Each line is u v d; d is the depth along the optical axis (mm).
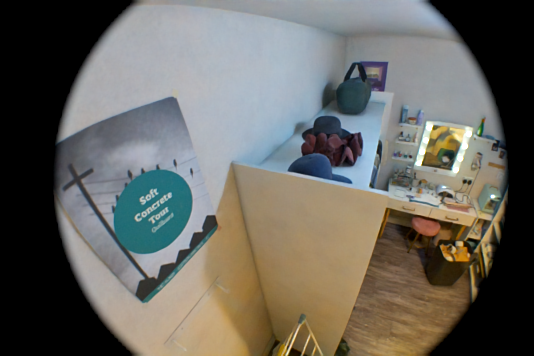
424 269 2218
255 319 1283
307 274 915
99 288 398
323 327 1152
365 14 784
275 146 1072
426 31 1217
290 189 691
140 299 505
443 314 1736
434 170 2226
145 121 448
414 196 2240
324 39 1443
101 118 362
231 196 812
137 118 429
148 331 539
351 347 1655
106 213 400
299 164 724
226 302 923
